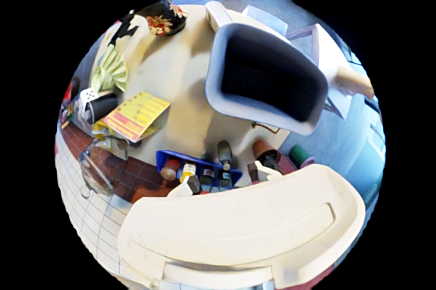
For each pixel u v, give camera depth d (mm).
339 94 184
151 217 56
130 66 136
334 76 141
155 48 126
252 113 126
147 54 131
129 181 281
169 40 121
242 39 75
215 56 79
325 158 1480
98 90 77
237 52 118
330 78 158
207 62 174
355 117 735
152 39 103
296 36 172
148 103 186
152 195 298
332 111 346
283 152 1282
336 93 188
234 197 63
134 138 135
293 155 1192
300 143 1198
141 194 275
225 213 53
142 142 292
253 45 83
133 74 155
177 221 52
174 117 253
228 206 57
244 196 61
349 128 963
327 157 1470
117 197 205
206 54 161
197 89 214
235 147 322
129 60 121
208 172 324
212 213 55
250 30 55
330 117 902
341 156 1558
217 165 314
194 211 59
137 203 73
